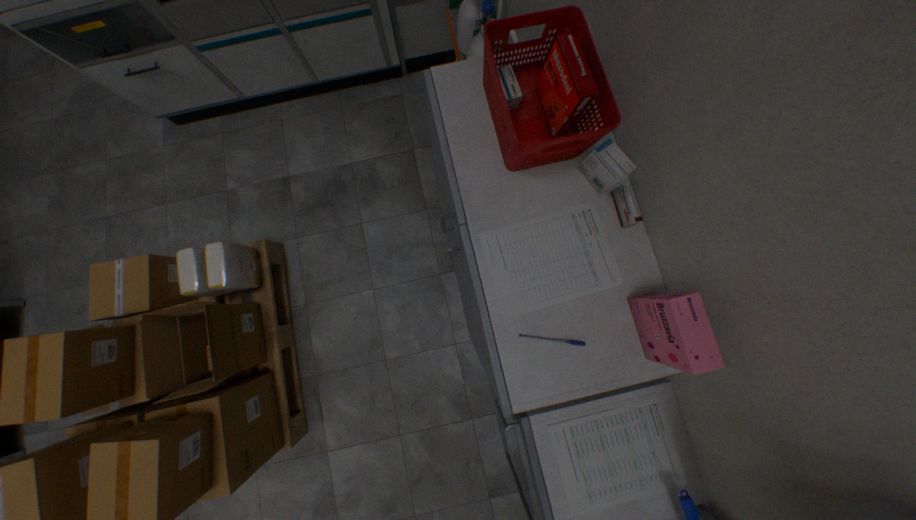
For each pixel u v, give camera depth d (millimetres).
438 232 1457
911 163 219
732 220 372
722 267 399
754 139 327
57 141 1571
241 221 1478
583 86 437
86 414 945
